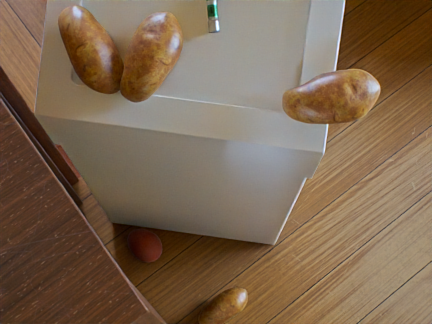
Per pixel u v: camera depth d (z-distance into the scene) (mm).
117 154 833
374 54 1384
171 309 1202
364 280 1223
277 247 1243
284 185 860
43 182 575
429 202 1275
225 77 726
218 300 1158
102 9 731
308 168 773
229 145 735
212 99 727
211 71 727
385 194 1280
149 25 687
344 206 1271
